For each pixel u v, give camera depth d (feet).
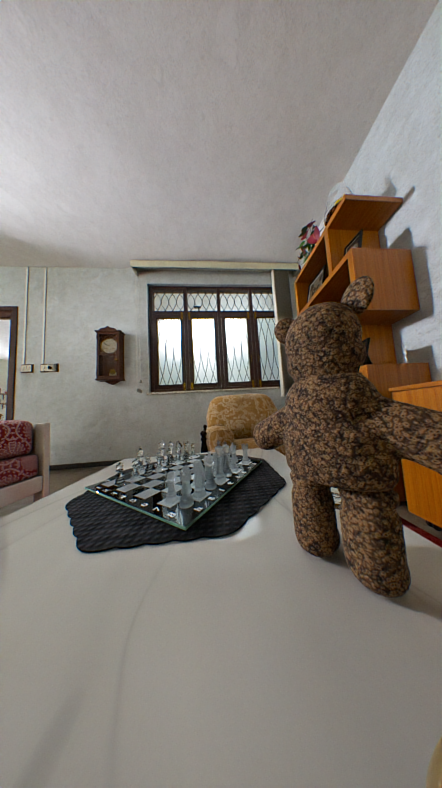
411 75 3.392
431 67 3.092
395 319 3.756
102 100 3.681
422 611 0.357
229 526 0.650
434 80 3.062
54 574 0.496
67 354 7.244
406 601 0.376
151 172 4.802
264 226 6.374
